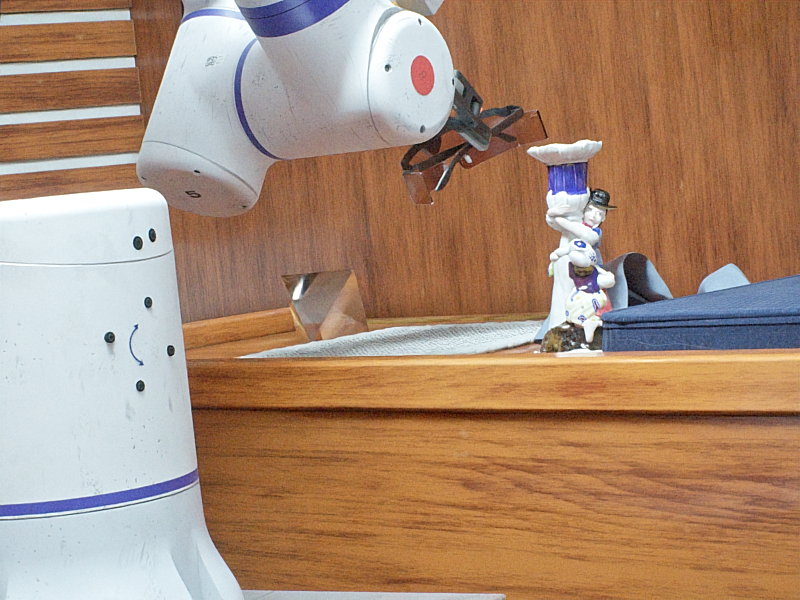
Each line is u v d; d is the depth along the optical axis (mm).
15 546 1045
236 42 1452
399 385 1410
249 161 1445
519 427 1342
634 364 1257
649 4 1916
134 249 1062
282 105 1395
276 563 1541
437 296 2170
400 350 1698
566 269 1522
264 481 1538
